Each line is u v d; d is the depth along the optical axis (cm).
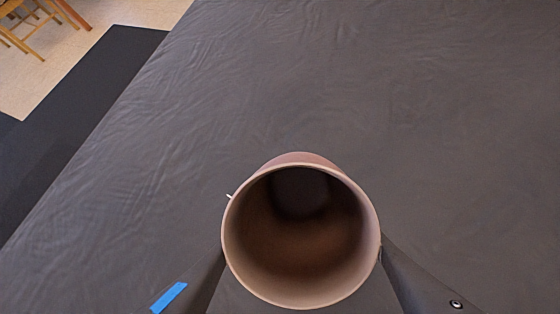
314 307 12.0
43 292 35.1
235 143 39.1
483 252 25.6
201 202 35.8
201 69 49.3
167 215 36.1
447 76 35.8
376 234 11.2
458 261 25.7
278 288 12.9
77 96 189.8
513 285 23.9
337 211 18.1
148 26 213.8
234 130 40.4
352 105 37.3
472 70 35.3
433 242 27.0
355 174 32.4
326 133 36.2
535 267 24.1
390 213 29.3
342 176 10.7
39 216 41.6
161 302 8.6
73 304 33.2
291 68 43.7
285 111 39.7
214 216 34.3
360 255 12.4
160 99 48.0
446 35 39.2
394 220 28.8
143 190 39.1
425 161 31.1
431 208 28.5
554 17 36.2
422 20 41.8
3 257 39.5
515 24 37.2
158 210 36.8
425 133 32.7
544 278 23.6
